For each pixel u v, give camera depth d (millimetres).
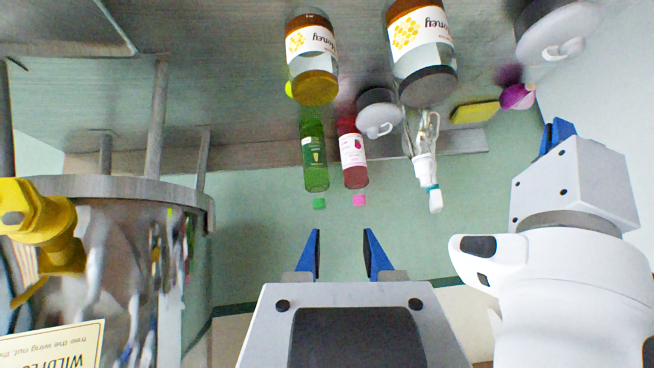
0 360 334
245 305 710
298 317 90
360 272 757
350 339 82
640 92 667
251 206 778
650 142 655
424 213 817
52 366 339
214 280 720
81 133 679
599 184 242
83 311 360
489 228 823
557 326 185
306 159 695
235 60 510
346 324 87
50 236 367
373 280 174
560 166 268
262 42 479
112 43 449
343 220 791
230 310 704
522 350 187
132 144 750
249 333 105
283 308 114
